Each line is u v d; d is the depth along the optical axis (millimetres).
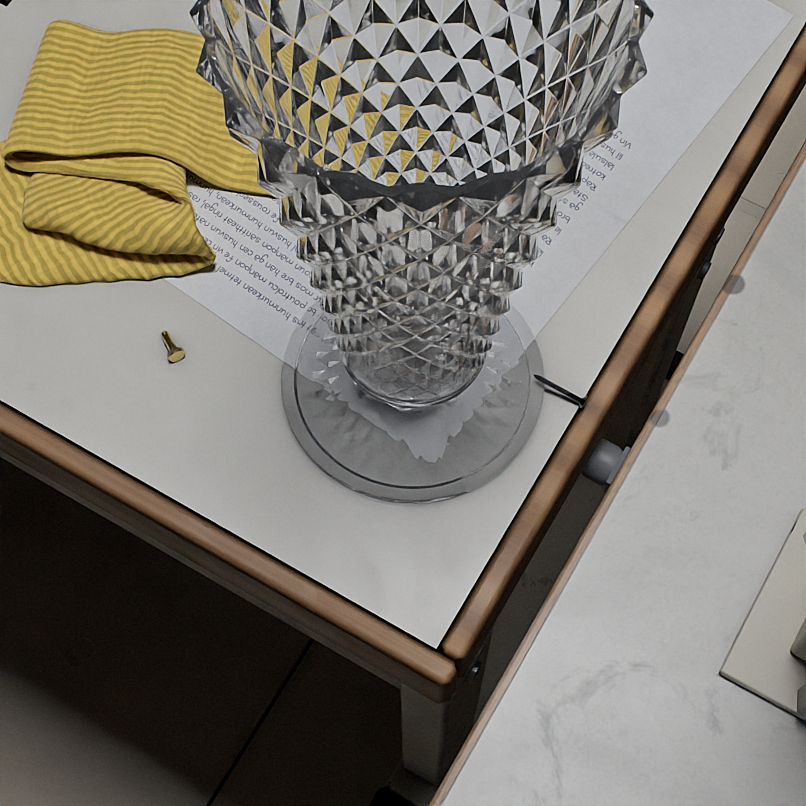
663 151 675
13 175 670
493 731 568
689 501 606
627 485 609
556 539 1321
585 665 578
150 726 1319
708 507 605
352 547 599
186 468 614
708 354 633
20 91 694
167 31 695
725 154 675
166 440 620
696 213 665
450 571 595
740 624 584
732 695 573
